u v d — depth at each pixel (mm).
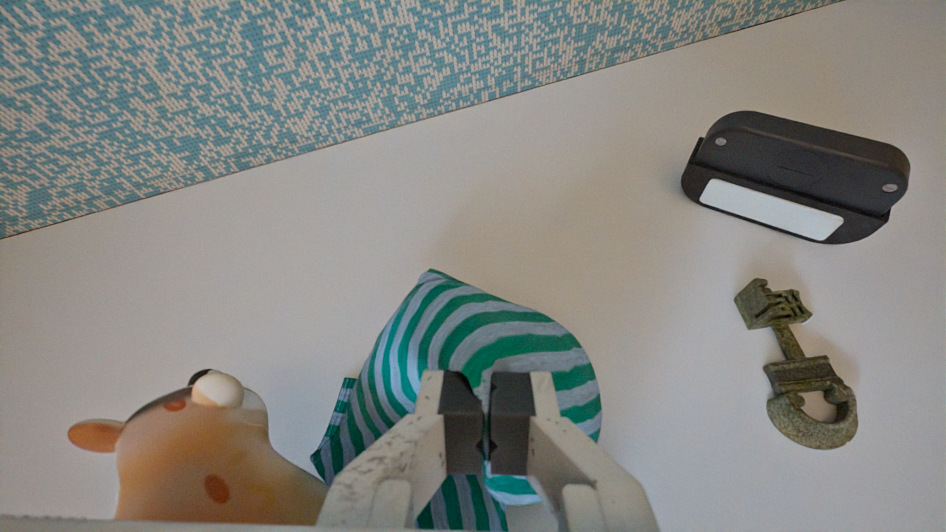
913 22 303
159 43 220
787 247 222
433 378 98
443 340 110
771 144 195
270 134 281
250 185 289
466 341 104
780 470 171
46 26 201
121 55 220
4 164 248
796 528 161
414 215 260
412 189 271
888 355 189
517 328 119
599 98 297
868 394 182
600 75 310
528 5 259
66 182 268
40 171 258
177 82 238
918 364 186
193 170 287
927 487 163
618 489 69
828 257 217
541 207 253
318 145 299
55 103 229
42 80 219
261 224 269
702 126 273
